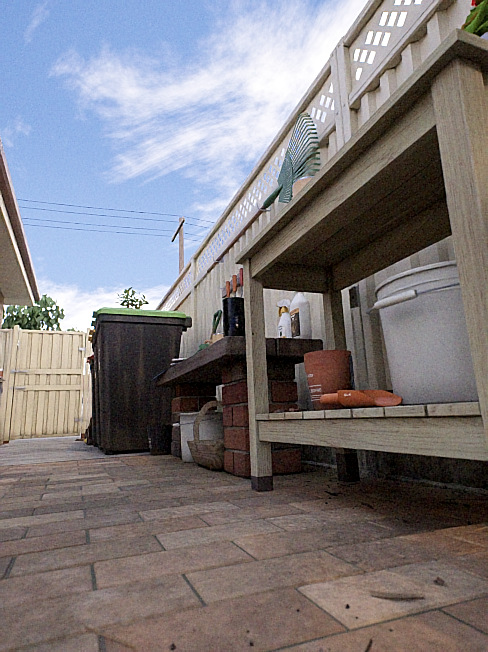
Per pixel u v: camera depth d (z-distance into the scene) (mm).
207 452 1709
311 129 1873
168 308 5005
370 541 709
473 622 435
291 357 1580
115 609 489
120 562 650
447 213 1026
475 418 579
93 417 4053
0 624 472
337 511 932
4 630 458
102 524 900
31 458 2934
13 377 6472
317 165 1909
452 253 1224
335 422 881
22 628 459
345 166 888
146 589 541
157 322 3096
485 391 556
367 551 659
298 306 1670
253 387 1270
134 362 3004
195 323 3759
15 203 5045
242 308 1710
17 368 6495
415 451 675
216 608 479
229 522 867
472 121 611
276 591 517
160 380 2556
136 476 1669
